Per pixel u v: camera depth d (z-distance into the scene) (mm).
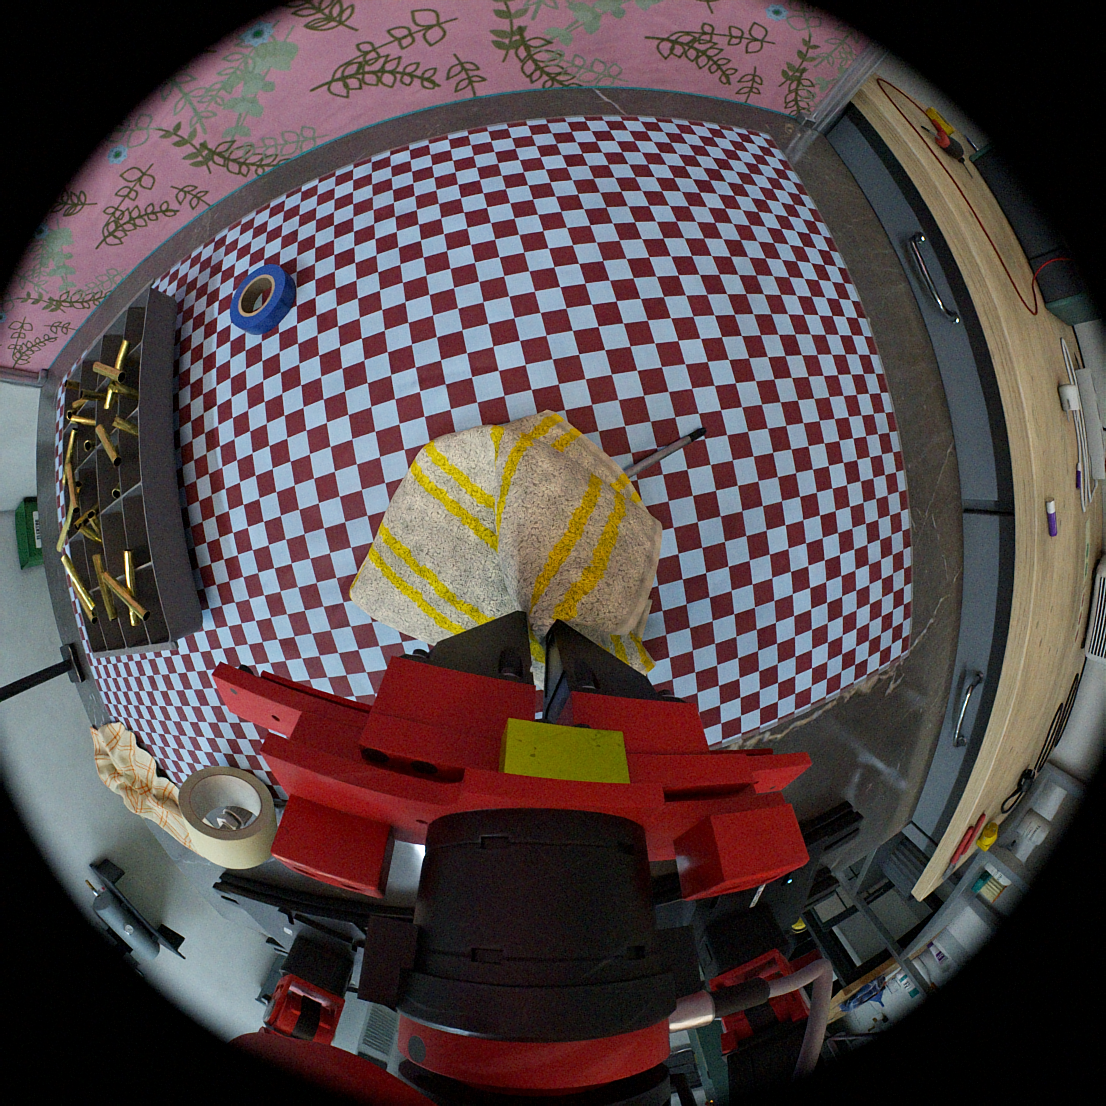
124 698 277
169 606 213
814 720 298
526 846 62
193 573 267
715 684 288
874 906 897
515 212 247
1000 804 258
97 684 274
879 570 285
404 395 260
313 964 225
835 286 258
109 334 189
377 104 199
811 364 266
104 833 671
